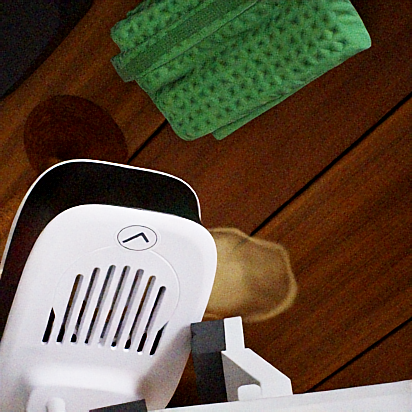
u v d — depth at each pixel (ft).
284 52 1.409
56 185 0.910
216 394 0.925
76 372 0.948
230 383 0.905
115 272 0.902
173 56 1.459
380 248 1.634
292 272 1.710
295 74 1.418
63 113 1.674
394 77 1.488
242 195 1.670
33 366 0.937
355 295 1.692
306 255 1.685
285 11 1.383
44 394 0.935
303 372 1.805
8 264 0.955
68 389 0.938
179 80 1.489
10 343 0.918
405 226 1.600
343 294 1.699
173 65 1.473
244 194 1.668
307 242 1.672
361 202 1.605
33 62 1.520
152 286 0.921
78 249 0.880
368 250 1.643
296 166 1.612
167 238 0.896
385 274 1.654
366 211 1.610
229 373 0.899
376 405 0.768
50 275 0.888
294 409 0.776
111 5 1.577
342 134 1.560
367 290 1.680
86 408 0.956
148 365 0.968
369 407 0.767
